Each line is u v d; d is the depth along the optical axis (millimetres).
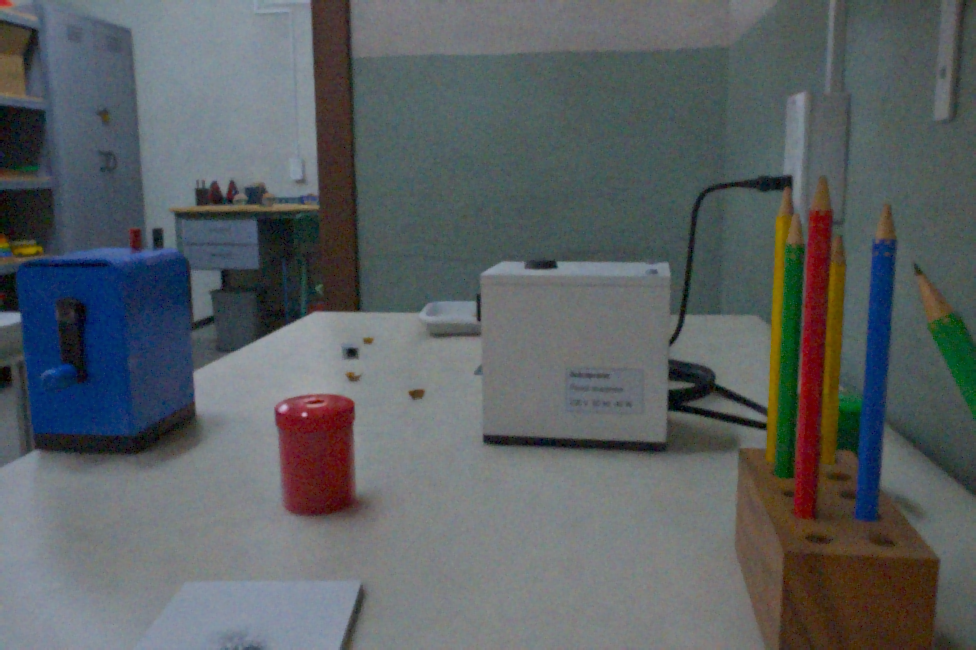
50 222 4386
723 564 398
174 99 5014
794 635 298
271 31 4884
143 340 574
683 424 623
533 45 1512
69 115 4379
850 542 300
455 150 1559
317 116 1576
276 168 5014
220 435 608
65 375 537
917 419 617
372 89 1557
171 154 5072
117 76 4822
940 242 579
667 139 1513
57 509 473
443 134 1556
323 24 1536
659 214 1537
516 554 411
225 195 5076
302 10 4844
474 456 557
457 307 1090
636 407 556
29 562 407
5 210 4403
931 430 591
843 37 799
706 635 336
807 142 791
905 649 293
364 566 400
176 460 555
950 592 368
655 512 460
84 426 566
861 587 291
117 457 562
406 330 1021
